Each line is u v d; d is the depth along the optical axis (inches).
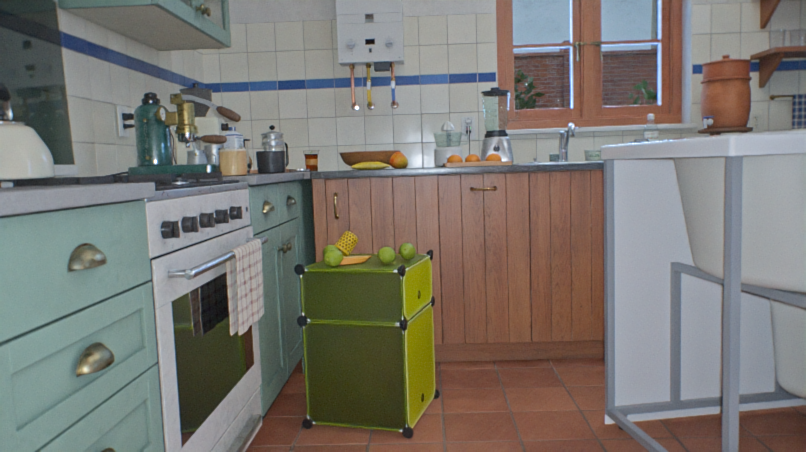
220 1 108.01
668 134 133.47
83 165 86.19
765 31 131.05
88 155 87.55
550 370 111.40
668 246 85.63
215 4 109.52
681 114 137.25
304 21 133.25
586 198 111.73
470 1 131.96
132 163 100.60
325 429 89.54
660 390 87.36
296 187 109.48
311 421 89.55
